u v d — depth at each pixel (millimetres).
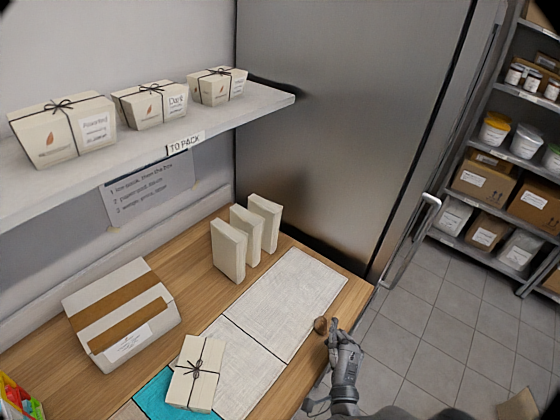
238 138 1008
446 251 2331
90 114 426
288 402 628
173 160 858
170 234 965
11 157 437
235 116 613
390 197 758
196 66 773
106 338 584
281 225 1089
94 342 573
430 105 594
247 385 649
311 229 999
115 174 444
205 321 765
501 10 554
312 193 919
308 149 848
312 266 934
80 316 613
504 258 2029
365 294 871
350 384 608
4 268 582
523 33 1623
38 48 465
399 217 772
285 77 780
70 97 458
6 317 625
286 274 904
